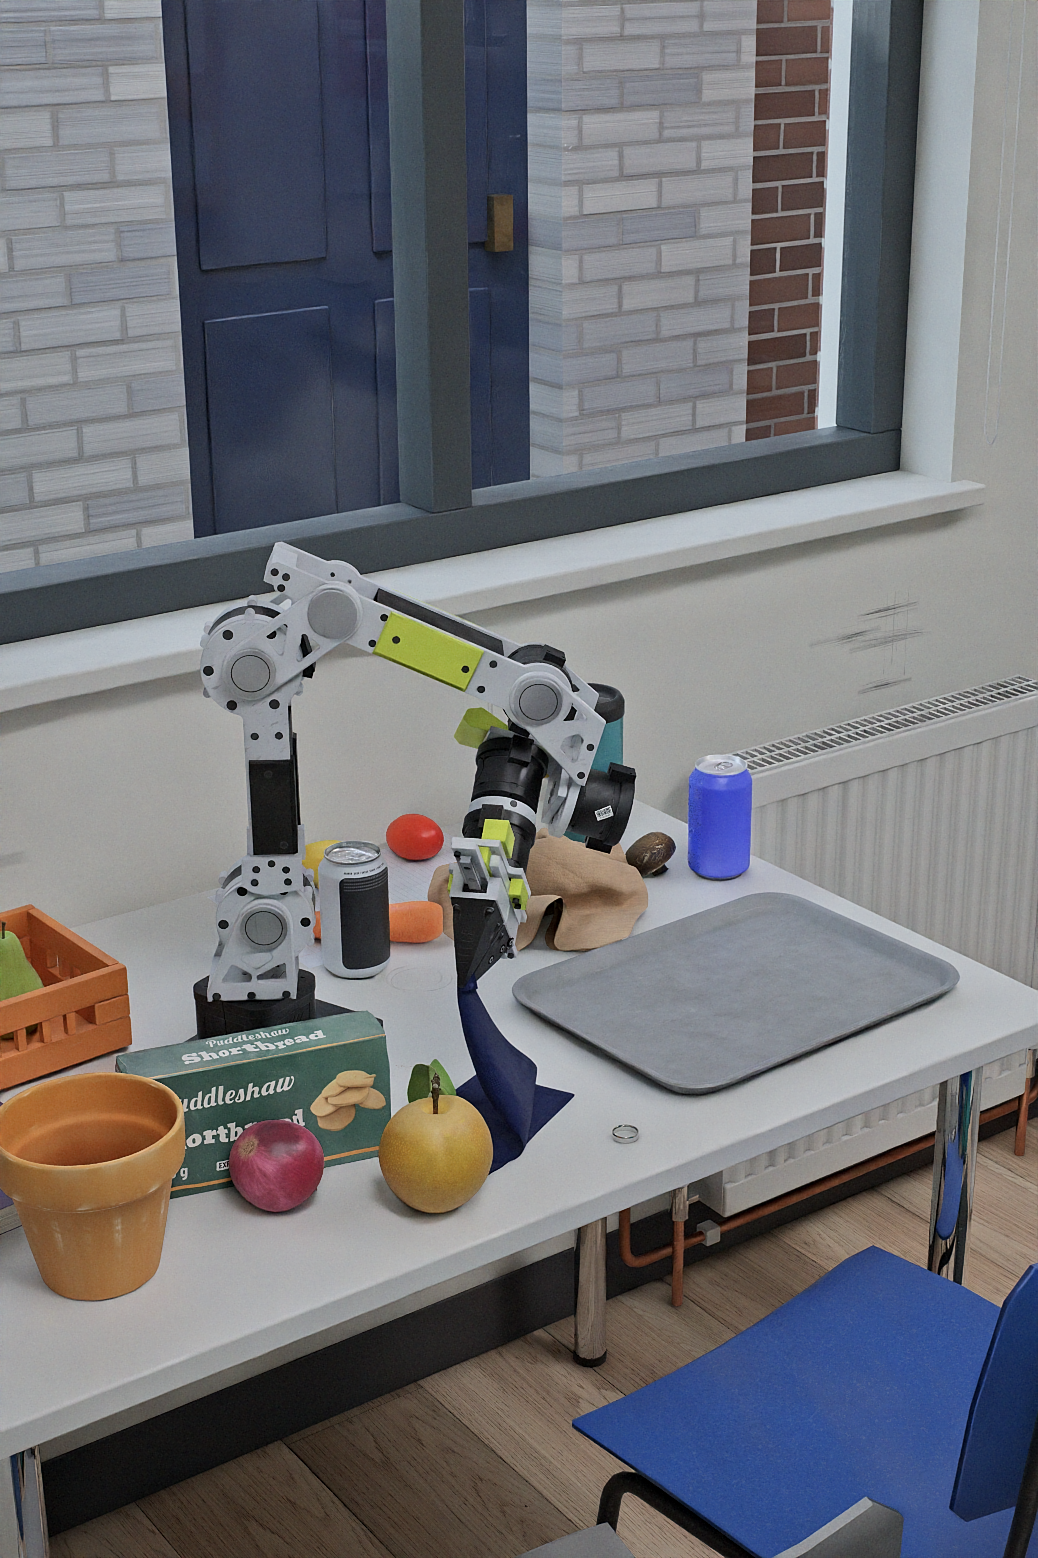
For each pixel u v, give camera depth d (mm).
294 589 1827
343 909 2128
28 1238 1659
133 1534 2512
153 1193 1640
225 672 1839
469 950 1830
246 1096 1786
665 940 2217
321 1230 1750
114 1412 1575
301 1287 1677
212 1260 1712
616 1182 1811
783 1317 2104
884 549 2834
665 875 2388
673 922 2232
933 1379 2013
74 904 2299
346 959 2147
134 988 2148
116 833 2304
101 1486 2528
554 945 2225
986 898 2994
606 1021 2068
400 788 2499
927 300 2835
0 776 2209
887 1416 1969
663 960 2187
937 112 2755
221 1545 2494
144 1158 1612
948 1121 2136
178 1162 1650
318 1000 2094
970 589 2948
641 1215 2924
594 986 2136
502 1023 2073
